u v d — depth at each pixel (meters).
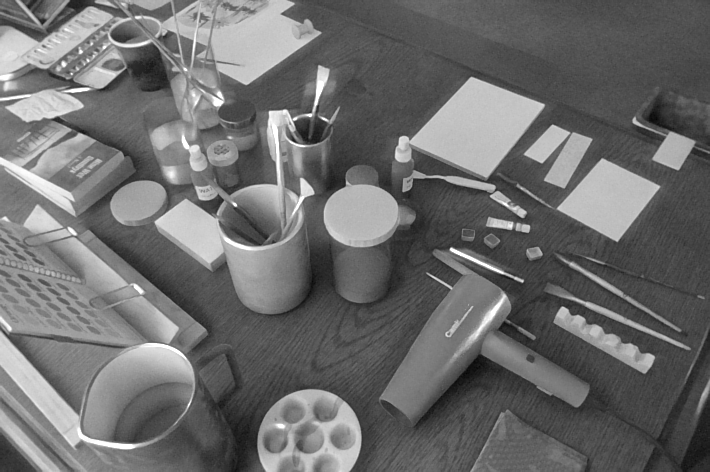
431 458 0.716
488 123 1.082
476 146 1.045
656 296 0.852
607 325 0.825
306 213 0.967
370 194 0.780
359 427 0.718
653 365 0.785
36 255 0.775
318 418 0.738
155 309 0.751
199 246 0.901
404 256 0.908
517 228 0.925
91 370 0.800
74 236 0.825
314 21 1.324
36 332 0.573
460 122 1.086
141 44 1.081
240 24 1.320
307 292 0.856
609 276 0.876
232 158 0.953
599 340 0.796
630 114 2.263
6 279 0.646
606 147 1.048
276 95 1.162
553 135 1.070
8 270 0.674
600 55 2.504
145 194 0.983
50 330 0.595
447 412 0.752
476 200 0.977
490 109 1.107
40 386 0.773
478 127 1.076
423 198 0.982
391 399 0.710
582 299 0.841
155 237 0.943
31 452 0.742
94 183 0.960
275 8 1.360
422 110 1.123
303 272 0.814
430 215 0.959
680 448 0.726
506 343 0.751
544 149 1.048
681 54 2.495
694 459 0.823
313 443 0.725
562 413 0.747
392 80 1.183
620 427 0.734
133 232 0.951
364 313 0.846
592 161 1.027
